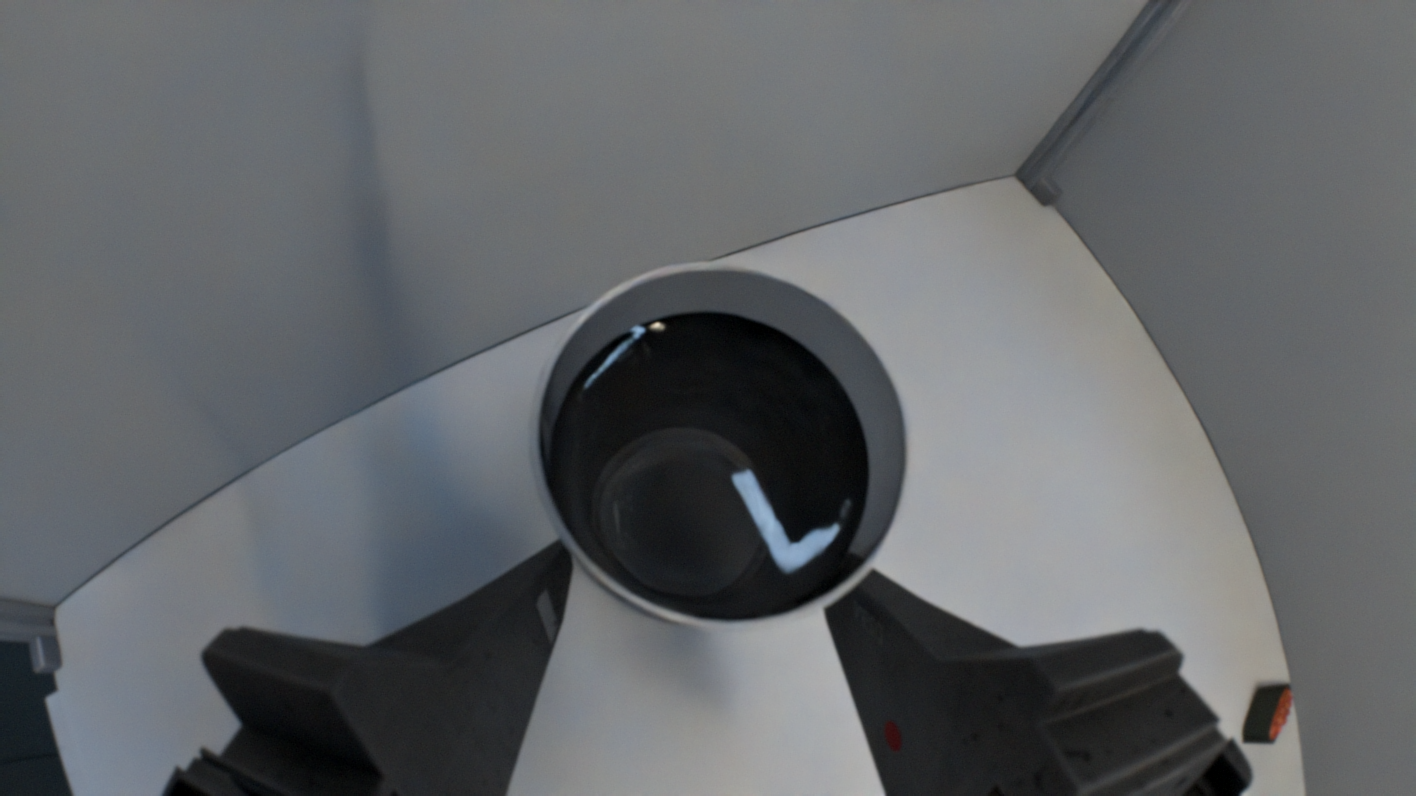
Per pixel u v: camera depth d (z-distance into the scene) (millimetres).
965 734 59
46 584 91
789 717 182
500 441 203
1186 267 264
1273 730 176
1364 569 158
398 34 80
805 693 186
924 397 248
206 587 148
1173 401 296
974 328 274
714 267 85
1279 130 150
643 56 125
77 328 62
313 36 66
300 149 87
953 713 62
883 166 251
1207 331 266
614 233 196
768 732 178
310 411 173
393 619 168
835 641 107
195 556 151
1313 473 203
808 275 264
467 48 94
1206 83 182
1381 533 143
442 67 95
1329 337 170
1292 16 97
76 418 77
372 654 51
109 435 94
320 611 161
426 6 78
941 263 289
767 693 184
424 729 55
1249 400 248
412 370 197
